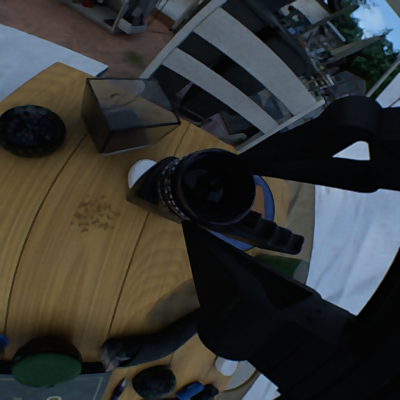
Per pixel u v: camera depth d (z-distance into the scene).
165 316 0.200
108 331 0.152
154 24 1.095
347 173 0.064
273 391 0.328
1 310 0.095
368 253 0.388
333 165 0.069
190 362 0.202
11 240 0.121
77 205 0.167
